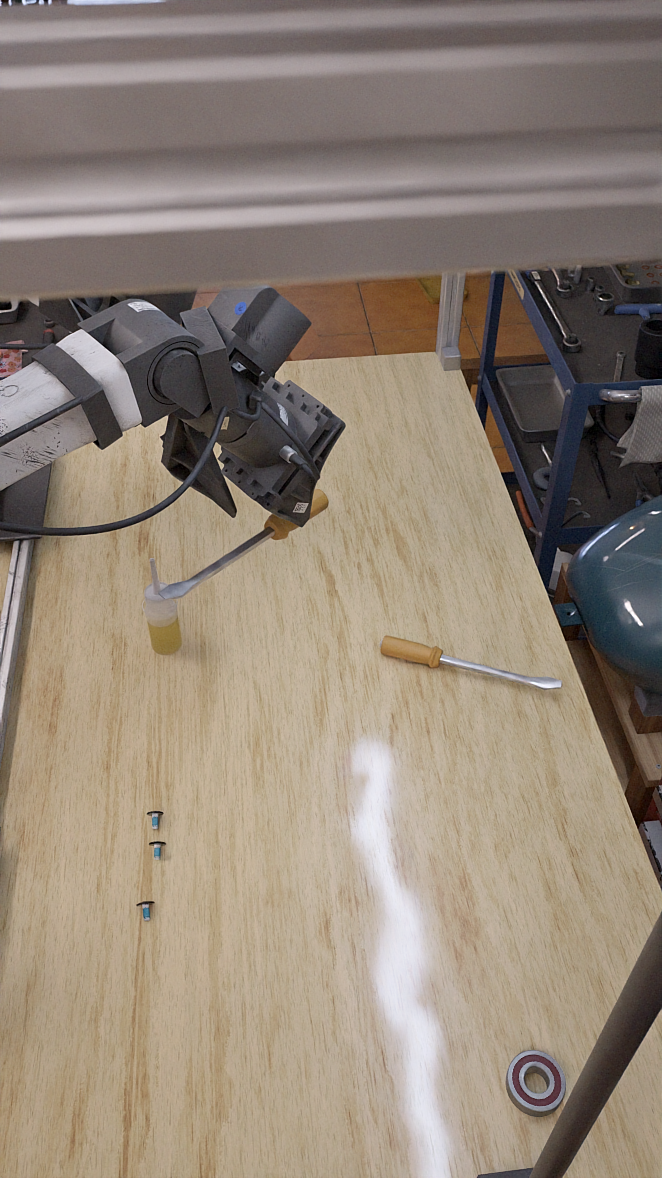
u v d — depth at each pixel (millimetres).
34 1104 792
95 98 119
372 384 1530
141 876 935
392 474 1369
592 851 951
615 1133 774
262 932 894
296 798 995
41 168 130
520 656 1129
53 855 951
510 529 1286
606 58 122
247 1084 802
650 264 1948
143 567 1238
